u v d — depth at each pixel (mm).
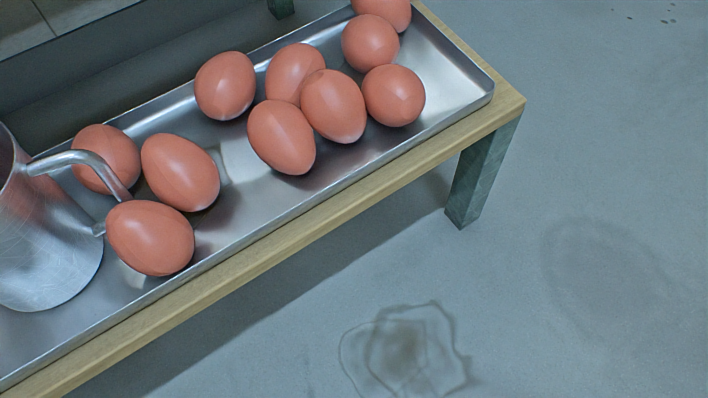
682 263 779
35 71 910
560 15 1038
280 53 513
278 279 777
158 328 449
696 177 851
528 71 968
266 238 481
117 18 925
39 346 433
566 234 805
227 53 520
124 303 450
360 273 780
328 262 789
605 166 864
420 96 491
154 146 449
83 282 449
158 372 715
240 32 1030
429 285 769
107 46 954
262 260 472
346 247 801
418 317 746
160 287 437
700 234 802
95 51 948
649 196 835
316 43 597
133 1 923
